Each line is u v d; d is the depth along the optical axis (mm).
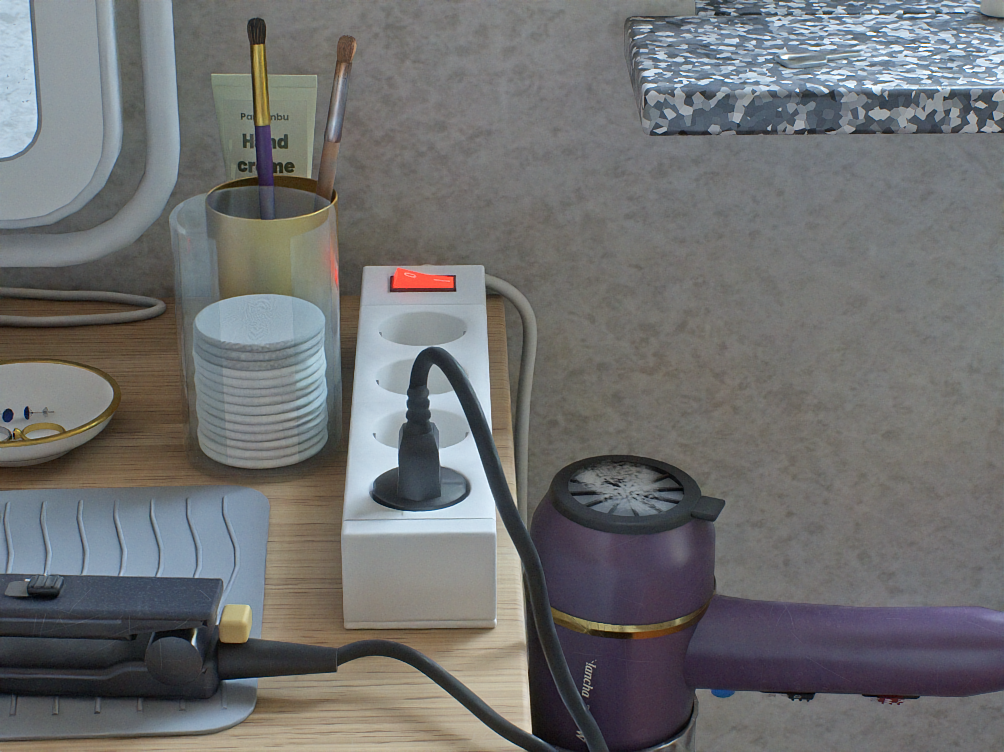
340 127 1050
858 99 1038
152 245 1192
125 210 1056
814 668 1025
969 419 1245
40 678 835
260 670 839
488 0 1144
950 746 1330
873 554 1277
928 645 1004
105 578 846
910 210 1194
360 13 1145
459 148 1175
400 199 1185
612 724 1051
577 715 890
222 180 1179
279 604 907
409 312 1066
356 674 860
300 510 978
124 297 1177
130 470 1011
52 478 1004
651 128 1042
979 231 1200
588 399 1234
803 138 1177
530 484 1254
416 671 862
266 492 992
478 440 863
